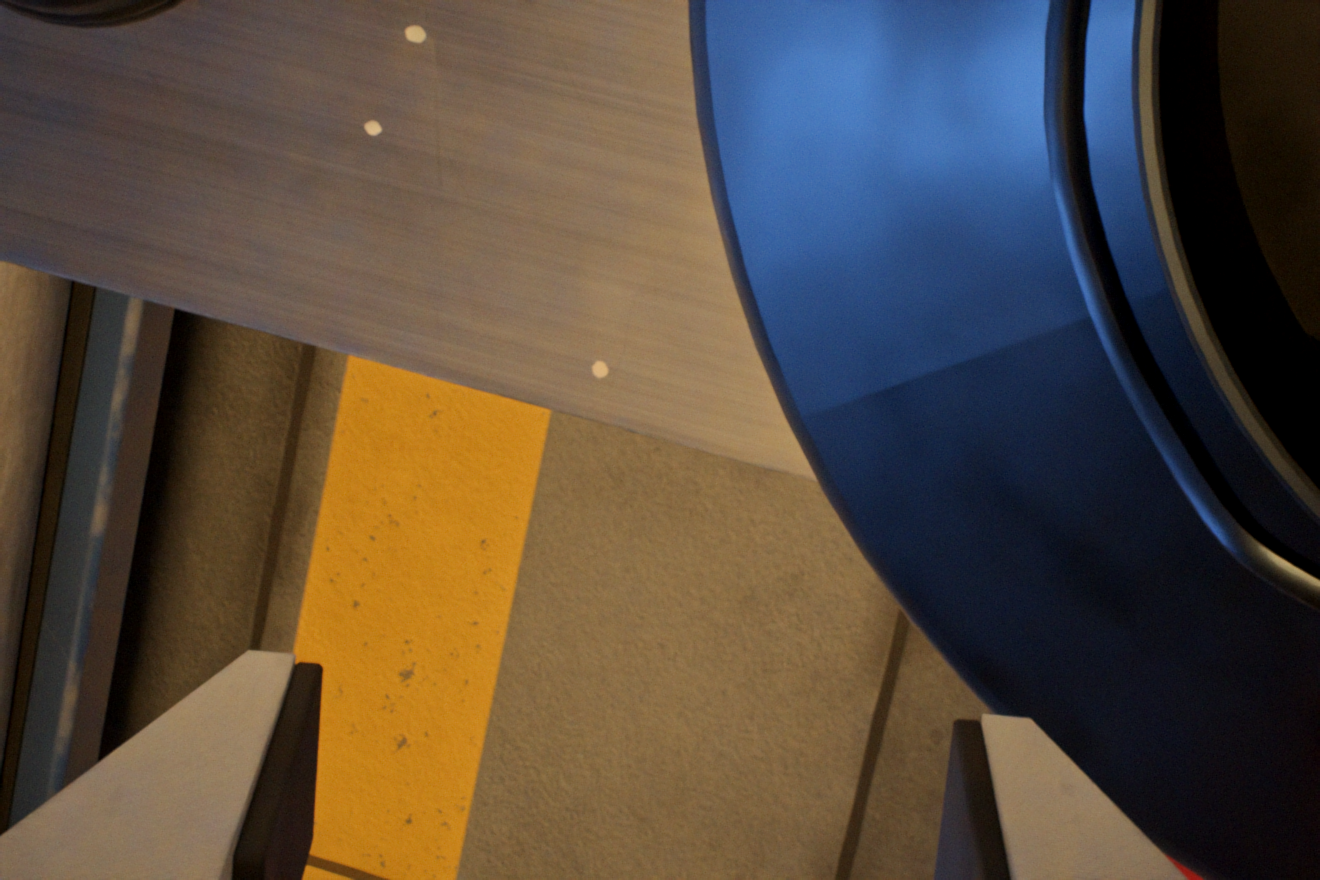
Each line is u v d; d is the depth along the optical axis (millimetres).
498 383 621
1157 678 315
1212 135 270
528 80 607
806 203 319
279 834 212
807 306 323
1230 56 571
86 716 1454
